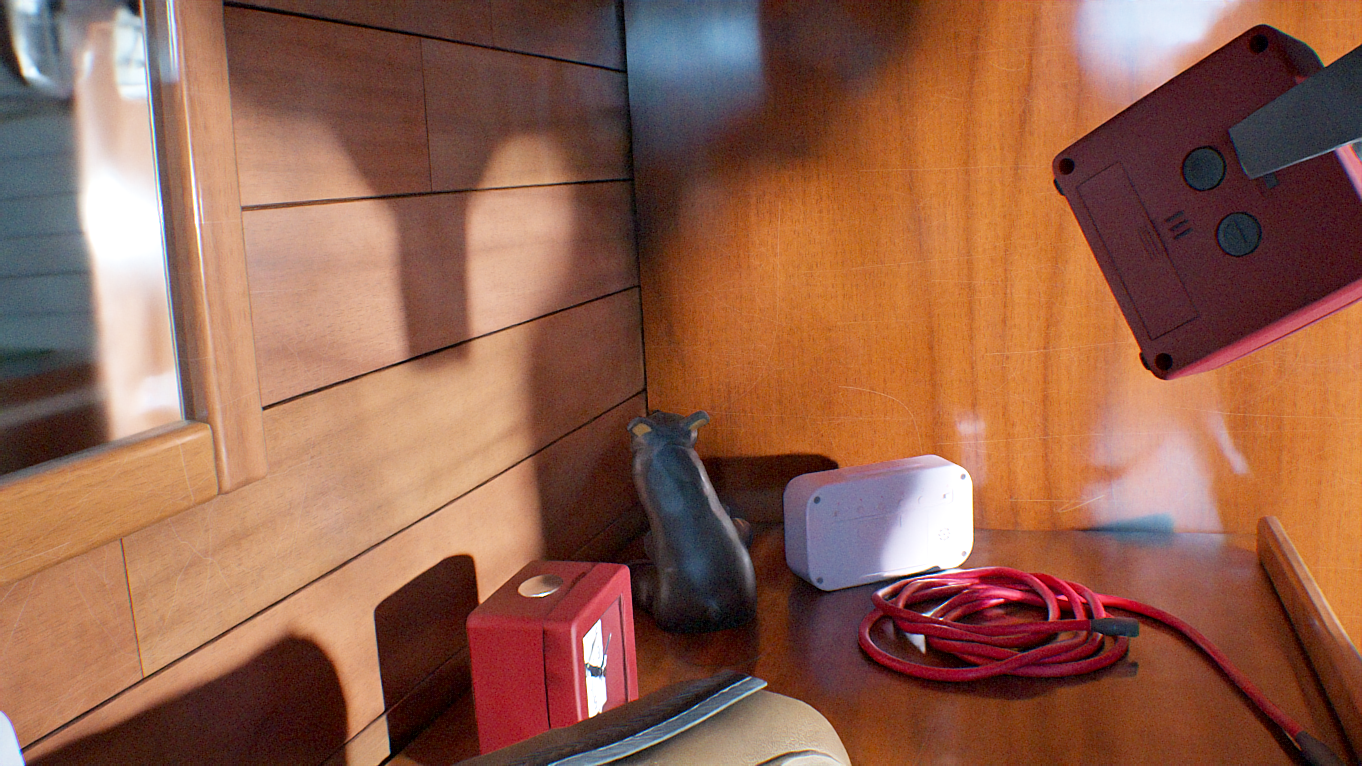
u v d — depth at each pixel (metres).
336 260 0.569
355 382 0.585
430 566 0.654
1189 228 0.373
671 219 0.966
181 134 0.438
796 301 0.944
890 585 0.791
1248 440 0.851
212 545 0.480
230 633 0.490
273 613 0.519
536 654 0.544
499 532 0.736
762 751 0.353
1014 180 0.876
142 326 0.428
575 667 0.540
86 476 0.387
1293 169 0.347
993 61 0.866
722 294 0.963
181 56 0.434
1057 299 0.880
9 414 0.368
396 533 0.623
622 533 0.945
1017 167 0.873
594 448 0.890
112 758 0.421
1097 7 0.836
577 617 0.545
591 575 0.598
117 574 0.428
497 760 0.347
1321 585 0.849
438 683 0.659
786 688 0.659
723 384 0.975
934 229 0.900
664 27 0.941
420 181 0.648
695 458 0.757
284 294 0.530
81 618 0.410
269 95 0.519
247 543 0.502
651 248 0.975
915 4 0.877
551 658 0.542
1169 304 0.379
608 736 0.359
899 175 0.902
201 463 0.444
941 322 0.910
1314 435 0.835
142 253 0.428
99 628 0.418
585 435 0.873
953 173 0.889
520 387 0.768
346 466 0.576
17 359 0.372
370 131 0.599
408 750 0.609
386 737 0.606
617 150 0.943
